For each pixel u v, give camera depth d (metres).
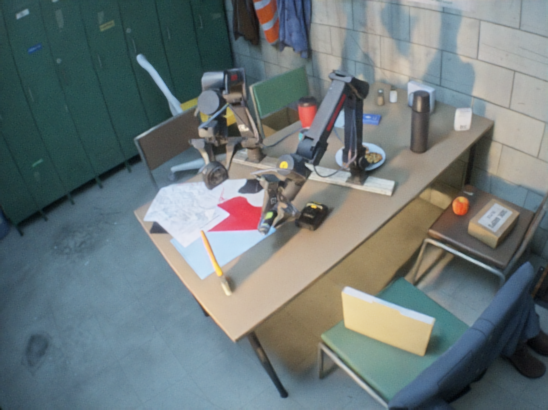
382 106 1.948
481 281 1.835
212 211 1.339
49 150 2.247
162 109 2.923
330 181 1.440
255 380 1.450
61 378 1.291
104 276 1.946
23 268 1.922
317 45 2.505
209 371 1.478
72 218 2.404
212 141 1.025
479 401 1.269
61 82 2.171
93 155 2.565
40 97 2.070
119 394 1.298
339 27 2.284
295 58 2.739
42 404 1.114
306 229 1.249
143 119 2.819
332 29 2.335
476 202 1.712
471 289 1.801
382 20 2.026
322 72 2.595
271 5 2.482
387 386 1.017
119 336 1.595
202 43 2.979
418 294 1.319
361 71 2.327
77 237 2.230
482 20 1.600
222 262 1.133
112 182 2.786
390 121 1.813
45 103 2.117
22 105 1.968
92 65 2.324
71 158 2.417
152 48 2.658
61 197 2.631
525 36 1.478
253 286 1.055
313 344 1.615
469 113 1.662
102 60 2.373
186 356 1.539
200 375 1.455
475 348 0.762
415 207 2.375
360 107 1.235
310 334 1.664
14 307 1.619
